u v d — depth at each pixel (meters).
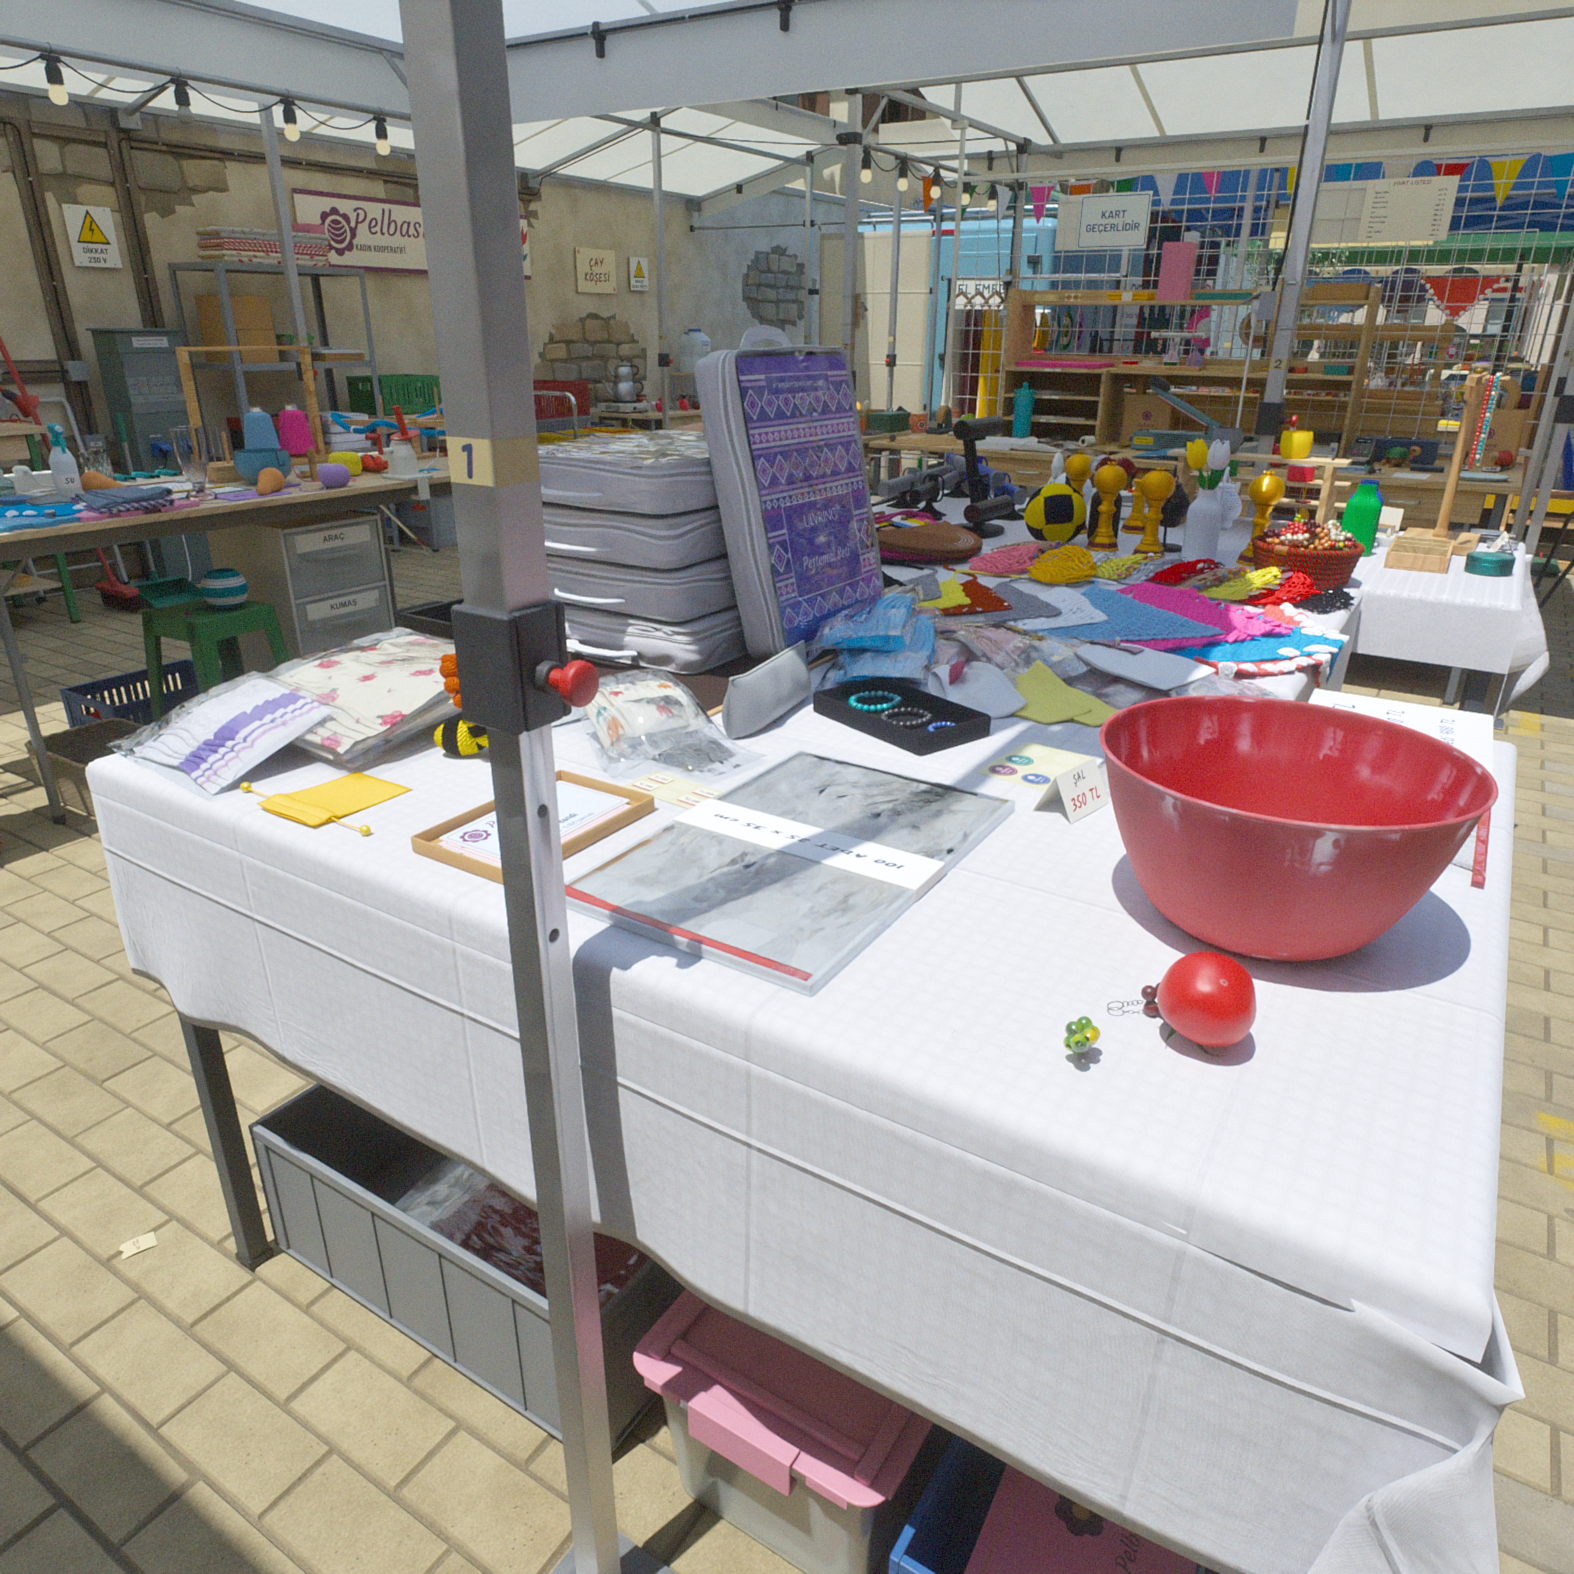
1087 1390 0.717
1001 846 1.032
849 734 1.312
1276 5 2.588
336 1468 1.237
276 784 1.153
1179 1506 0.710
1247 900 0.782
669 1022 0.821
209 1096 1.382
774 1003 0.790
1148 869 0.845
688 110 6.447
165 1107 1.800
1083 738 1.306
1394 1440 0.613
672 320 8.390
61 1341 1.392
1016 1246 0.709
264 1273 1.489
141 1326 1.410
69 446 5.059
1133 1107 0.688
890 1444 1.039
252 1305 1.440
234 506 2.902
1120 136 5.600
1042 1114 0.681
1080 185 6.267
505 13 3.574
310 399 3.719
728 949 0.835
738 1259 0.867
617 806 1.090
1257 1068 0.725
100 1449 1.256
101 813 1.232
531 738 0.732
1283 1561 0.686
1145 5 2.727
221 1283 1.473
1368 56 4.563
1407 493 3.665
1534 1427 1.297
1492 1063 0.736
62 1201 1.607
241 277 5.555
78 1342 1.392
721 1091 0.815
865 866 0.962
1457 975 0.833
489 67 0.588
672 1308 1.190
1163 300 4.372
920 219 7.408
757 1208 0.836
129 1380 1.338
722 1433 1.062
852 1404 1.086
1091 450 4.387
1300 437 2.489
